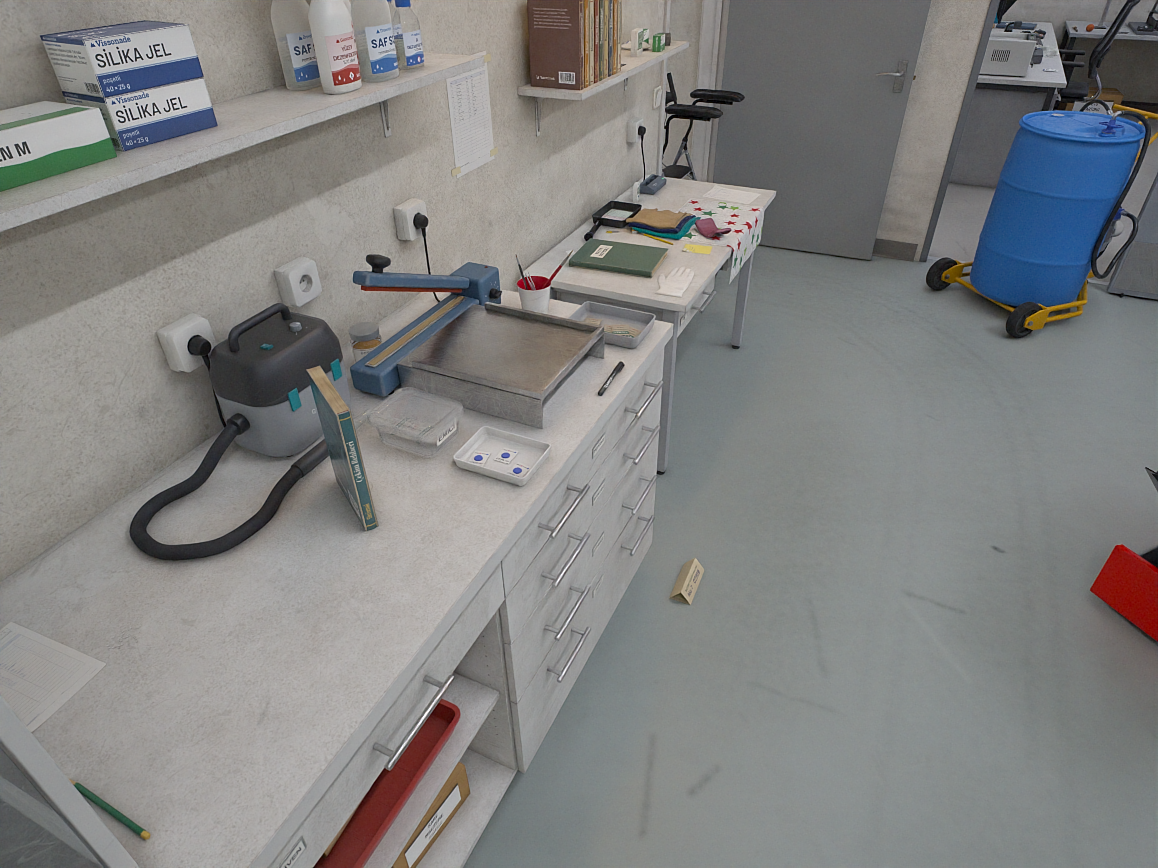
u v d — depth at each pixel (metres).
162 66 1.119
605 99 2.860
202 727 0.997
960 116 3.888
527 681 1.621
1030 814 1.765
